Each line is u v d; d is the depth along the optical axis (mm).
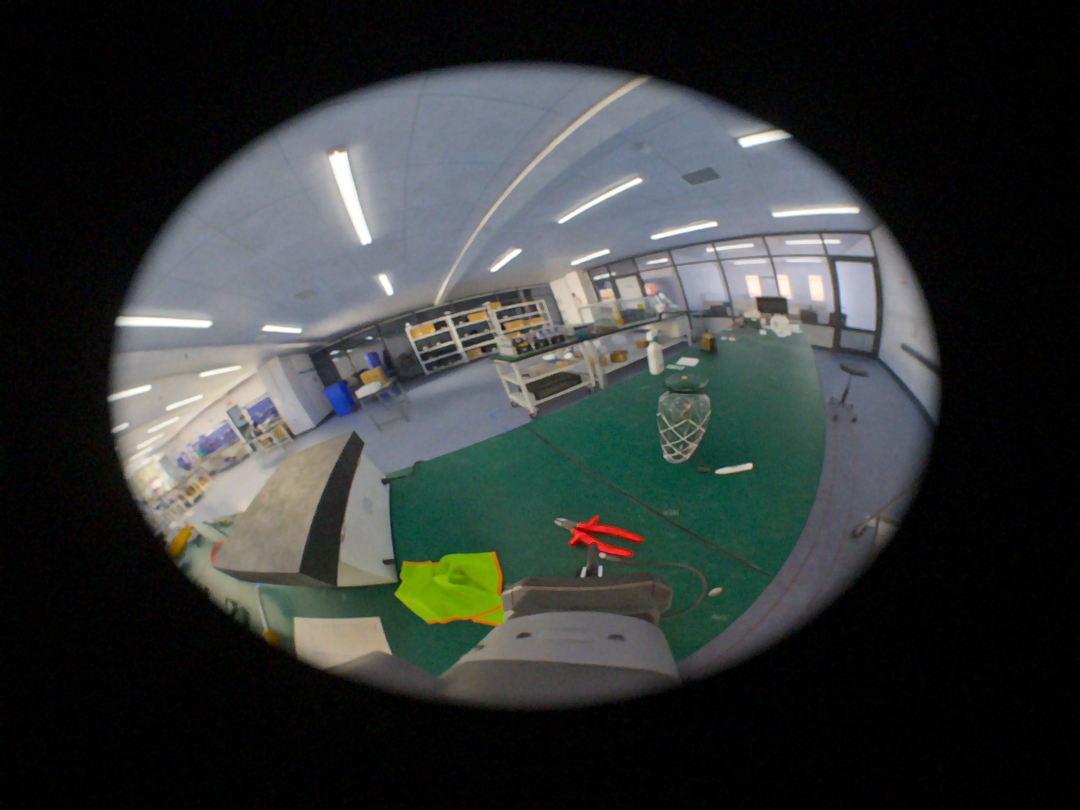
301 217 436
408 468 666
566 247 3183
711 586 91
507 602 75
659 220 1743
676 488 345
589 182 928
